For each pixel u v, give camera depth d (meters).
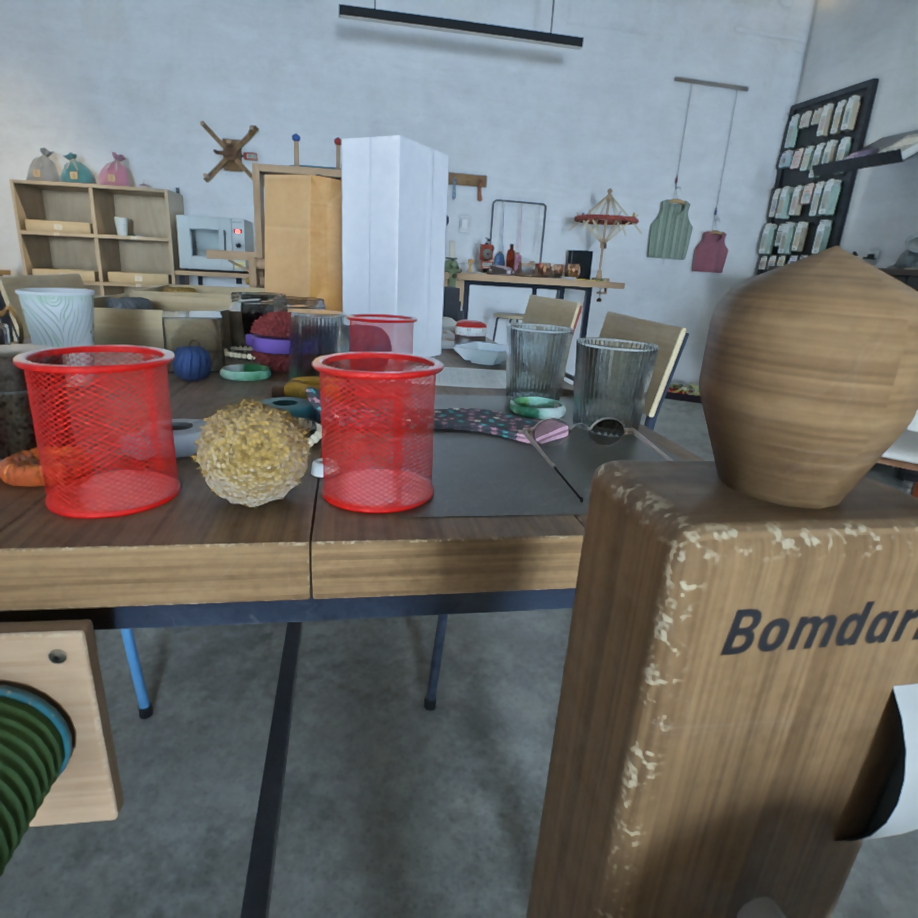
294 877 0.865
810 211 4.081
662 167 4.323
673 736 0.113
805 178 4.207
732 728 0.115
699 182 4.406
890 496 0.123
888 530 0.108
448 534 0.362
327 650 1.381
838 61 3.934
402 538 0.353
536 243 4.350
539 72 3.974
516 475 0.470
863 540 0.106
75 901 0.810
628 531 0.119
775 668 0.112
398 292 0.908
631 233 4.446
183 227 3.513
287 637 1.167
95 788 0.352
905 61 3.446
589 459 0.522
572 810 0.147
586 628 0.139
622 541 0.121
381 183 0.867
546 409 0.648
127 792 0.983
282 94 3.760
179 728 1.126
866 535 0.107
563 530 0.377
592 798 0.135
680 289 4.660
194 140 3.760
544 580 0.377
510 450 0.534
